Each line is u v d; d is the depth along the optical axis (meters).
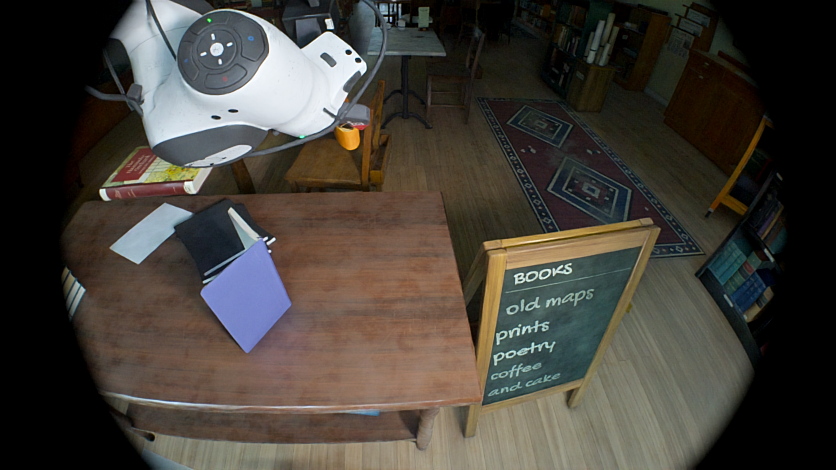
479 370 0.915
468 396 0.558
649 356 1.388
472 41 2.865
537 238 0.749
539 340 0.920
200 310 0.655
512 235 1.957
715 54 2.975
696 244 1.953
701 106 2.874
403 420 1.027
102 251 0.754
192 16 0.264
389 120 2.893
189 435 0.927
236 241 0.773
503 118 3.199
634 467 1.043
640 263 0.842
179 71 0.217
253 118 0.271
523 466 1.069
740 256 1.459
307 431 0.983
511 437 1.144
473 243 1.893
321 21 0.388
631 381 1.302
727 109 2.564
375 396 0.552
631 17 4.255
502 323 0.838
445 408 1.220
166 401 0.509
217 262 0.721
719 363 1.341
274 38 0.234
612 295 0.895
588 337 0.980
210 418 0.979
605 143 2.924
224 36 0.215
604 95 3.350
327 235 0.840
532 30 6.959
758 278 1.336
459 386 0.571
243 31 0.218
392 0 4.468
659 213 2.178
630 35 4.339
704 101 2.828
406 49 2.389
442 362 0.603
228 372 0.563
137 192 0.642
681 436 1.110
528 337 0.899
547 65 4.109
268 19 3.699
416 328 0.654
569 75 3.588
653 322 1.524
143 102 0.255
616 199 2.273
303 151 1.717
